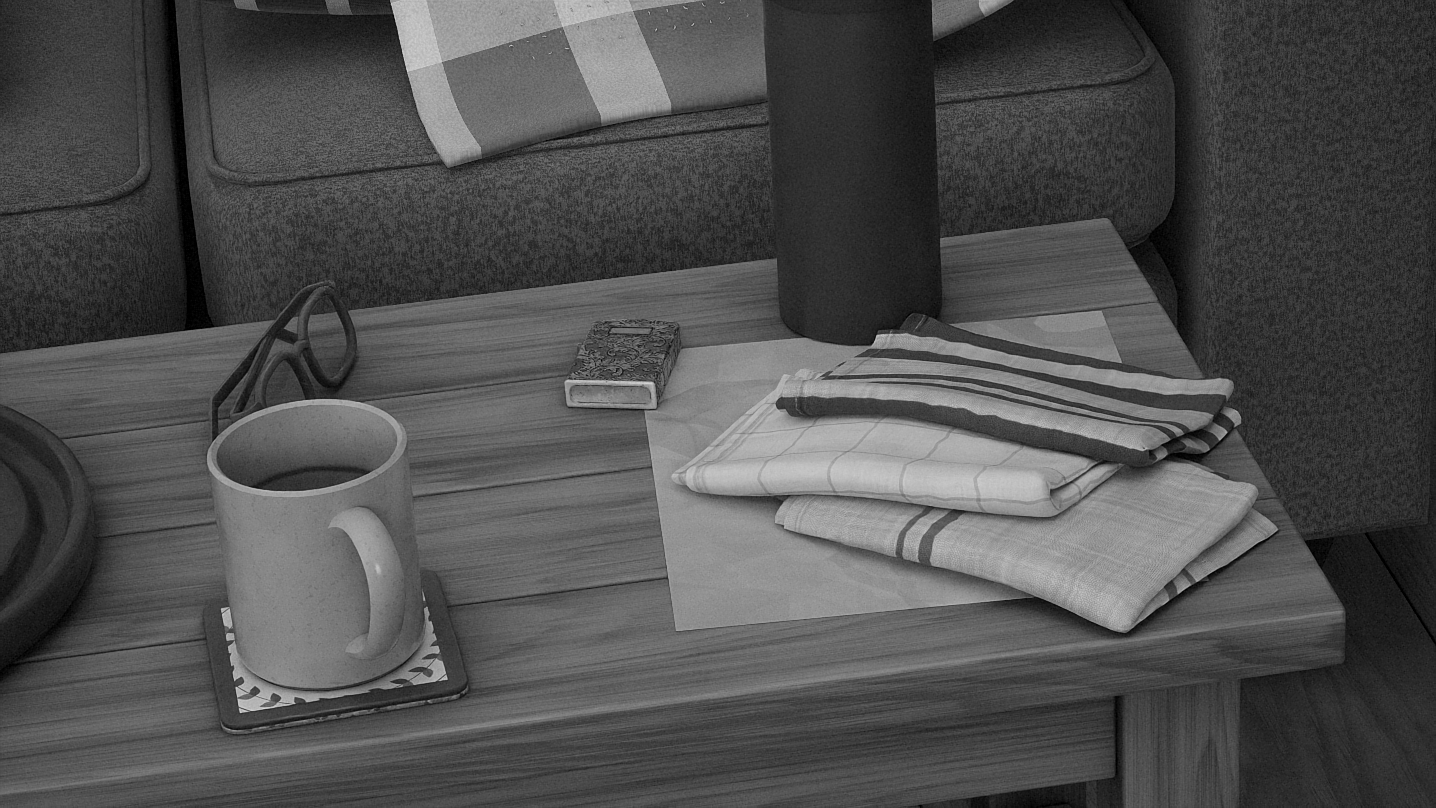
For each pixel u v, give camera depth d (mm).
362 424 1498
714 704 1471
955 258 1807
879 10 1653
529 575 1561
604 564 1565
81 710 1487
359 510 1436
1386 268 2068
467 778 1469
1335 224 2050
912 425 1605
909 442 1590
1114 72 2004
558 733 1466
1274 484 2122
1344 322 2080
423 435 1677
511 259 1977
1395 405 2110
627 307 1780
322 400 1501
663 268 1993
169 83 2187
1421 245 2065
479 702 1475
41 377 1751
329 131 1969
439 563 1574
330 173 1948
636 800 1534
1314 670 2251
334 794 1463
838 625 1511
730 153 1970
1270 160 2025
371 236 1957
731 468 1593
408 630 1487
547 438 1668
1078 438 1568
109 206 1938
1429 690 2224
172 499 1638
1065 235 1822
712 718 1474
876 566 1550
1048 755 1557
